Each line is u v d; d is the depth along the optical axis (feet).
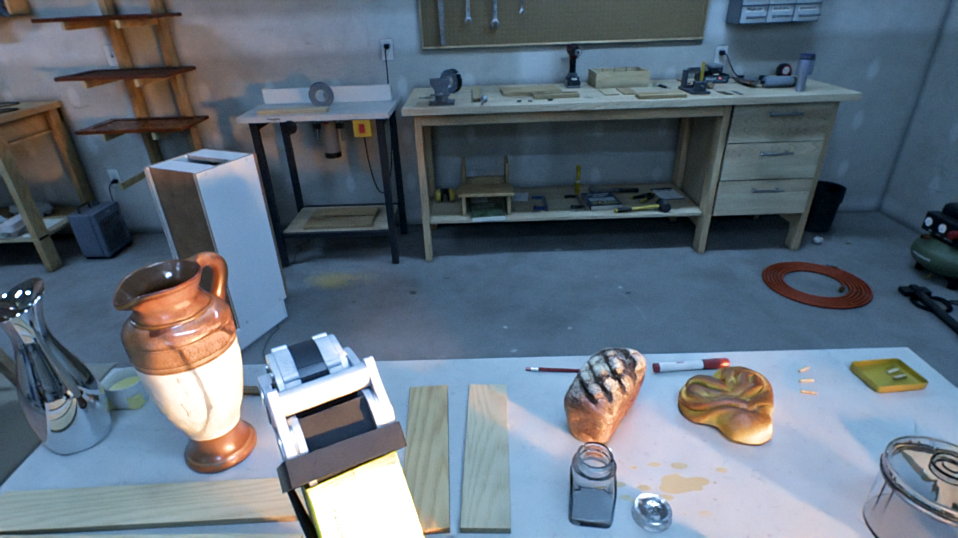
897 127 11.018
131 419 2.908
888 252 10.069
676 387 2.989
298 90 9.741
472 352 7.723
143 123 10.148
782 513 2.262
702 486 2.397
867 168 11.434
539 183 11.598
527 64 10.439
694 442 2.628
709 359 3.107
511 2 9.844
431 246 10.307
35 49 10.313
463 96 9.589
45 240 10.363
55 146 11.216
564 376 3.106
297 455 1.175
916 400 2.835
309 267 10.325
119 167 11.432
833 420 2.727
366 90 9.741
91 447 2.733
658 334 7.965
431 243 10.325
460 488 2.431
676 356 3.238
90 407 2.651
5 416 6.842
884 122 10.970
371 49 10.311
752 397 2.693
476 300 9.016
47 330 2.512
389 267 10.211
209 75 10.539
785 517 2.245
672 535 2.189
